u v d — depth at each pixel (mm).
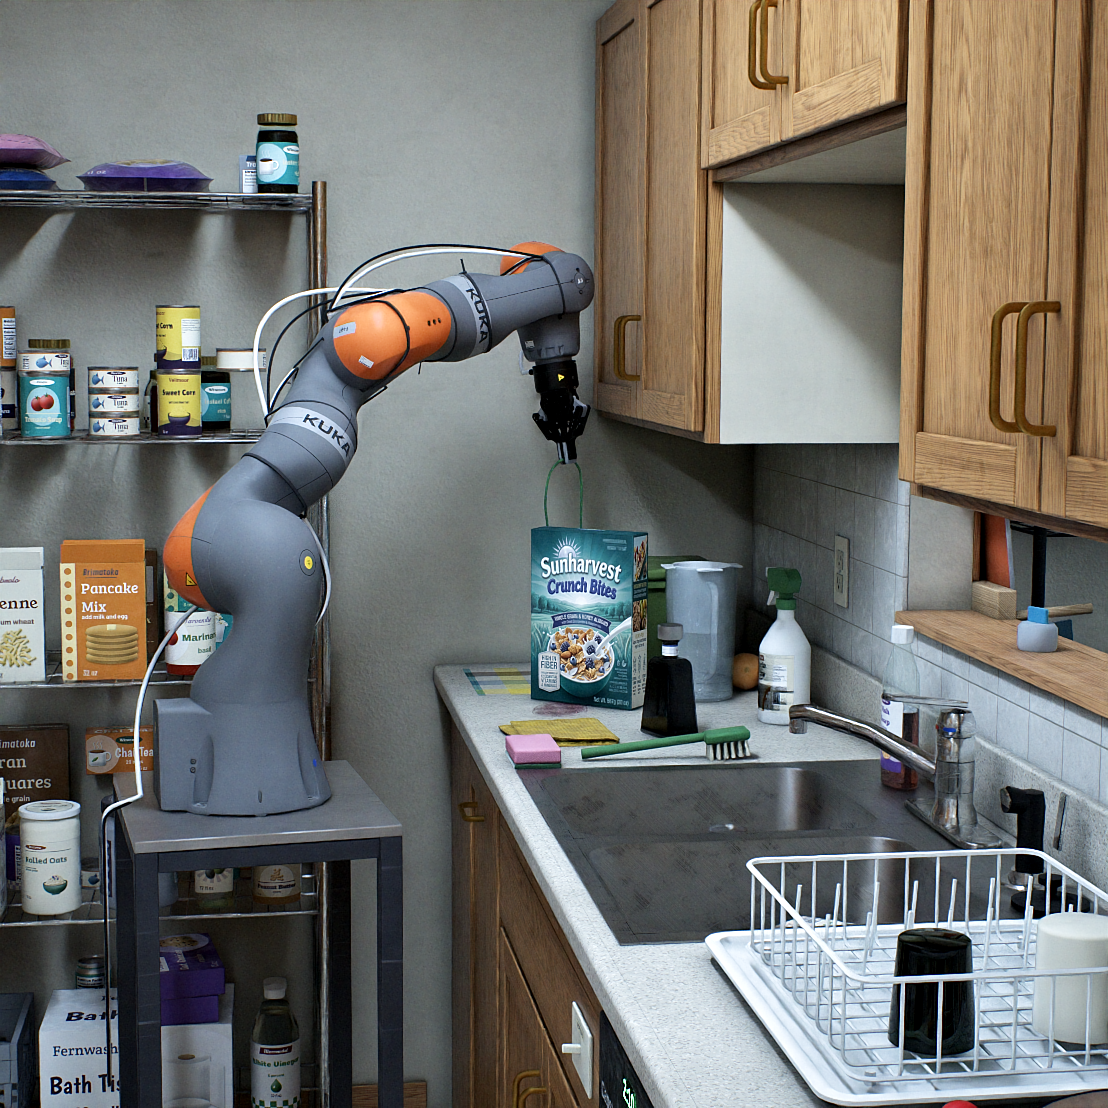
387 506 3792
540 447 3824
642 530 3872
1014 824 2538
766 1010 1833
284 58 3671
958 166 1853
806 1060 1708
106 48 3622
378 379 3107
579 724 3203
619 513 3861
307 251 3696
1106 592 4031
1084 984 1738
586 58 3755
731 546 3903
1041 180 1639
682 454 3867
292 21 3666
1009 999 1917
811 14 2329
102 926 3799
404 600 3817
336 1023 3253
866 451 3173
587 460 3840
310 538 2906
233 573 2849
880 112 2119
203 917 3439
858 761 2975
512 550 3838
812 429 2963
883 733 2613
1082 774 2359
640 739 3142
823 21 2281
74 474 3697
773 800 2933
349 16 3680
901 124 2079
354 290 3200
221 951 3839
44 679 3384
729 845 2508
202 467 3731
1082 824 2329
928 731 2858
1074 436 1595
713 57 2809
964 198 1838
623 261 3521
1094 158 1555
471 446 3803
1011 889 2297
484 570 3834
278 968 3860
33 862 3420
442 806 3873
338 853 2797
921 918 2439
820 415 2963
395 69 3704
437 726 3854
